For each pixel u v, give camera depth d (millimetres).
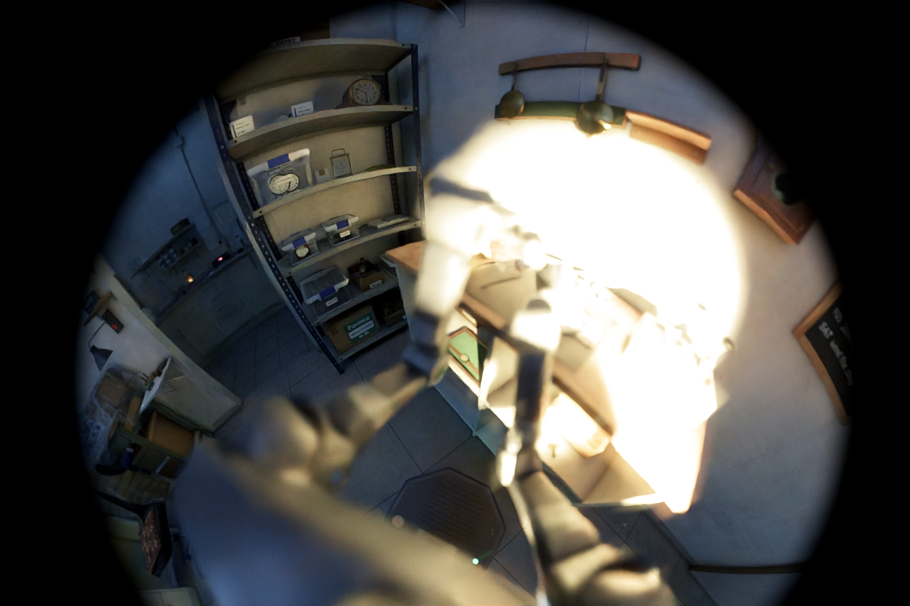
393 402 325
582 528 211
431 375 414
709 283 282
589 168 351
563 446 679
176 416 629
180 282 853
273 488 105
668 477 241
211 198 636
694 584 476
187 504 65
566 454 662
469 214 181
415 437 1167
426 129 580
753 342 220
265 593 53
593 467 631
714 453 423
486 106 356
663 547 715
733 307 246
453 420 1235
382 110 378
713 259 240
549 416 689
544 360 301
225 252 1037
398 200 1053
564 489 824
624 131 195
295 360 1470
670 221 284
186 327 980
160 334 411
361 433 269
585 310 476
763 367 206
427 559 105
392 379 357
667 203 258
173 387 582
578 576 144
